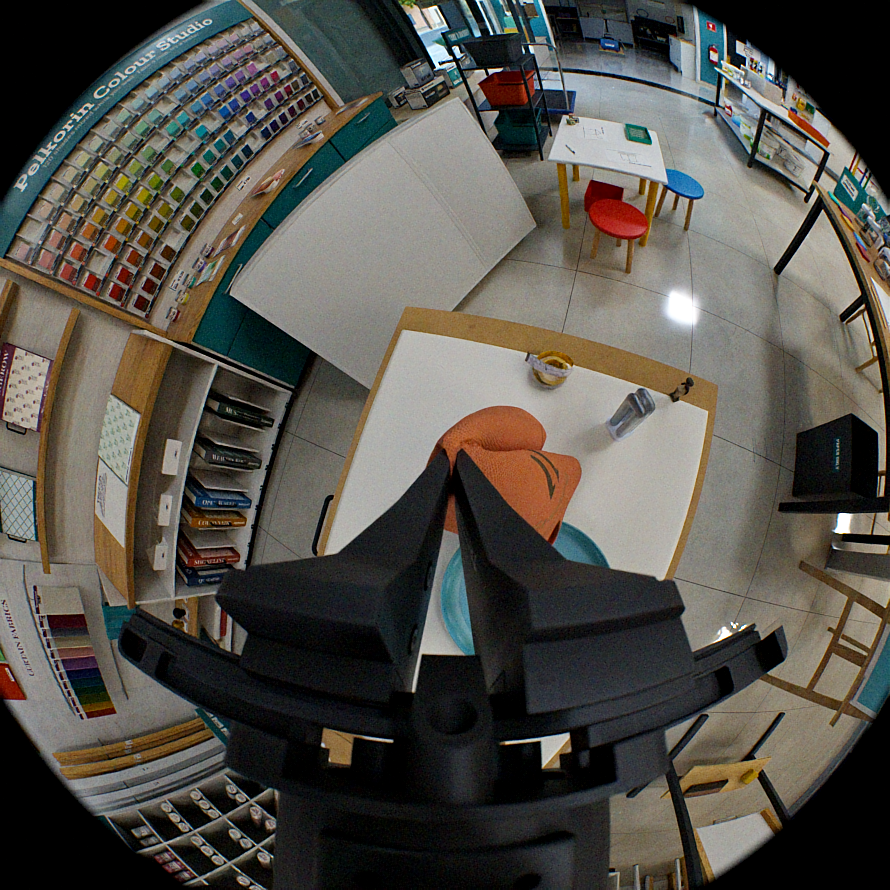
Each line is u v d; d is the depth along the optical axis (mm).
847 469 403
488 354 480
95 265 525
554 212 1336
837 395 651
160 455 1207
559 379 424
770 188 764
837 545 565
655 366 392
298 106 888
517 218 1164
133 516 815
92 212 343
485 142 840
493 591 57
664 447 375
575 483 328
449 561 421
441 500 88
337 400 1562
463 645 400
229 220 1053
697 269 1042
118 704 697
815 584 602
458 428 114
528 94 892
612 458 399
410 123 672
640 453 386
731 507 896
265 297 843
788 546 735
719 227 988
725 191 954
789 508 709
